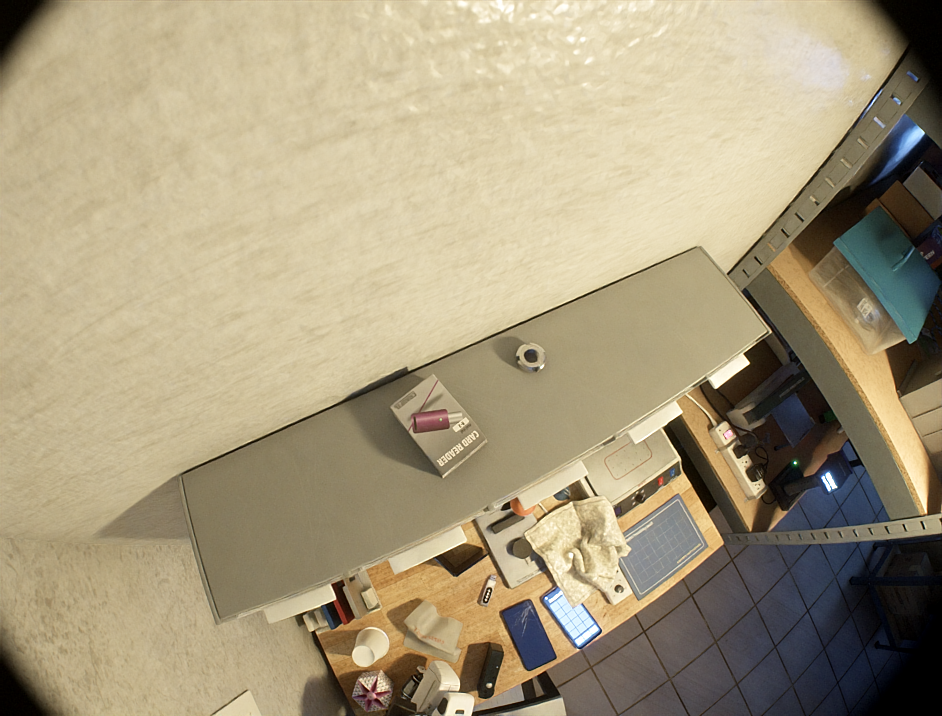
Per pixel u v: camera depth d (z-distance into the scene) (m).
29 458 0.152
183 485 0.270
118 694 0.224
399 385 0.312
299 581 0.242
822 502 1.567
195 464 0.276
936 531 0.295
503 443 0.292
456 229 0.191
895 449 0.369
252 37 0.075
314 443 0.289
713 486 0.856
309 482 0.276
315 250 0.158
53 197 0.075
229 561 0.245
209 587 0.235
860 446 0.434
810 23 0.133
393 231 0.172
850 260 0.408
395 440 0.292
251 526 0.258
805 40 0.147
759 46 0.145
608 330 0.337
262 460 0.282
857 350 0.443
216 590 0.234
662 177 0.233
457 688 0.586
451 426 0.280
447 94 0.121
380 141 0.127
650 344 0.331
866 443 0.421
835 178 0.348
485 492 0.275
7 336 0.095
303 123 0.106
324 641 0.698
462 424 0.280
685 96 0.167
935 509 0.317
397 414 0.284
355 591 0.688
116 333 0.132
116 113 0.070
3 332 0.092
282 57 0.085
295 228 0.142
